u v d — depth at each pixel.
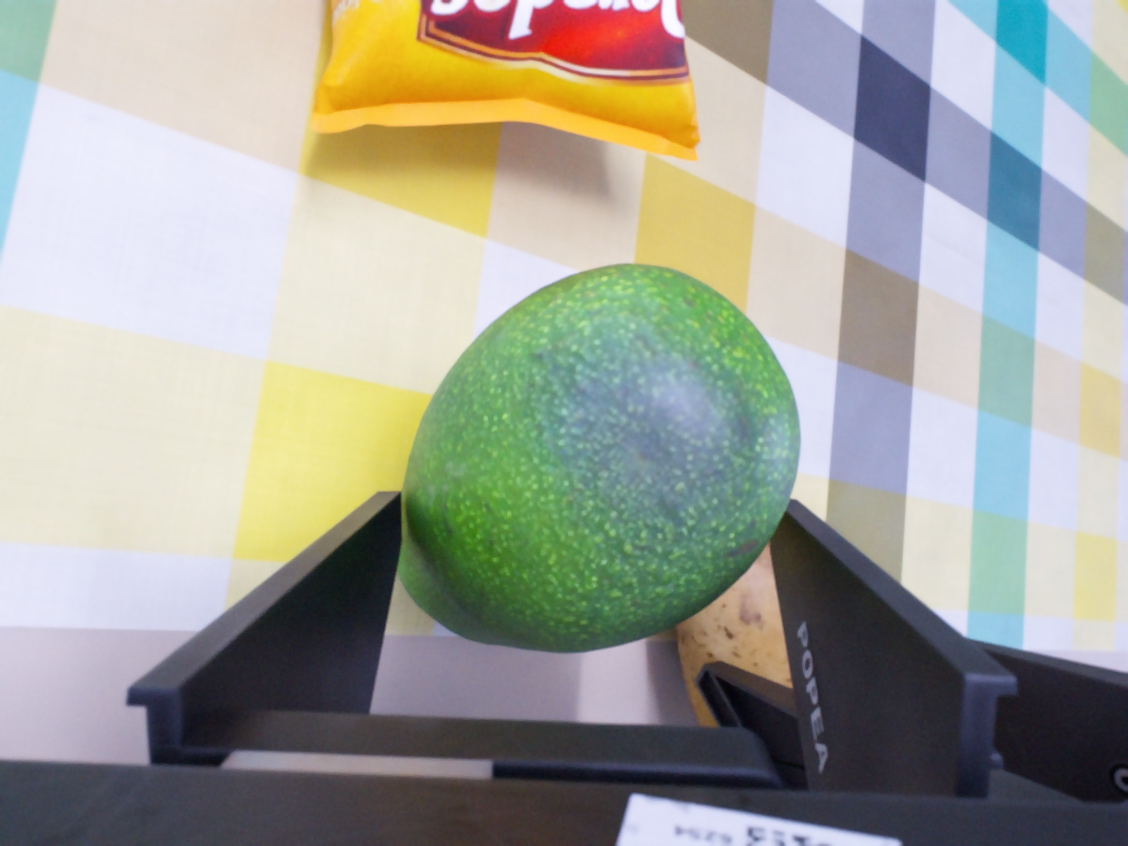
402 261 0.214
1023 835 0.050
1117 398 0.476
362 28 0.166
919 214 0.361
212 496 0.184
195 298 0.184
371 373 0.208
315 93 0.172
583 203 0.250
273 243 0.195
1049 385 0.427
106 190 0.175
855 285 0.331
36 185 0.167
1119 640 0.464
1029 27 0.431
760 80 0.301
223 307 0.187
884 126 0.348
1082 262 0.456
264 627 0.083
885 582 0.094
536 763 0.064
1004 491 0.394
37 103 0.168
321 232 0.202
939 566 0.358
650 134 0.215
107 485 0.172
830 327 0.320
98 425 0.172
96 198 0.173
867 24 0.343
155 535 0.177
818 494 0.311
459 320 0.223
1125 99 0.502
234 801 0.053
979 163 0.394
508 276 0.233
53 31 0.170
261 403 0.192
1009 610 0.392
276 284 0.195
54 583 0.166
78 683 0.168
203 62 0.187
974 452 0.380
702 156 0.282
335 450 0.201
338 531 0.116
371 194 0.210
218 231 0.188
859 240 0.334
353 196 0.207
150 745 0.066
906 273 0.353
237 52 0.192
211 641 0.075
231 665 0.075
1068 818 0.052
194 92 0.186
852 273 0.330
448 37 0.172
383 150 0.212
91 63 0.174
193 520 0.182
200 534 0.183
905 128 0.357
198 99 0.186
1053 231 0.437
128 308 0.176
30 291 0.166
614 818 0.052
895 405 0.344
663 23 0.192
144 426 0.177
